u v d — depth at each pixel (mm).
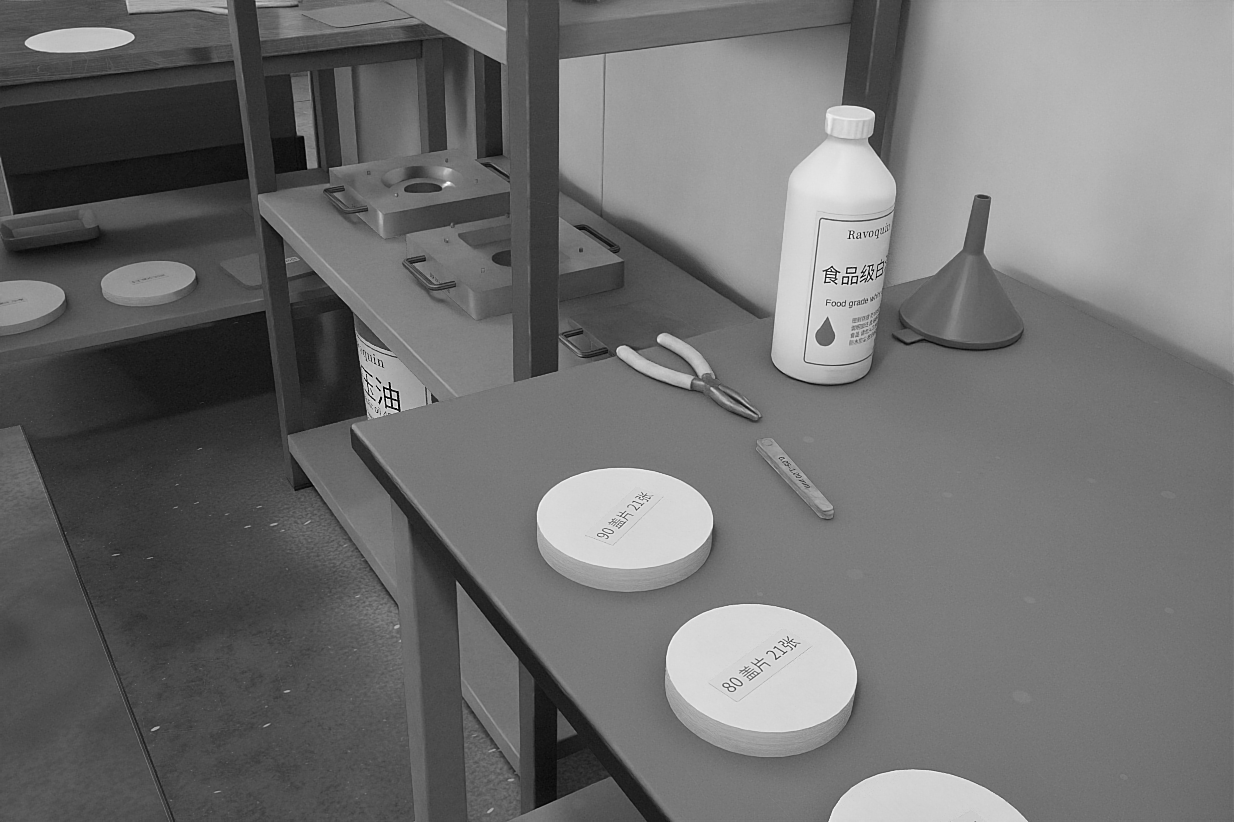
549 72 1150
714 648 751
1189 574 860
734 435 1003
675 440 994
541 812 1306
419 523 908
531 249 1226
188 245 2571
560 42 1188
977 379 1097
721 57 1682
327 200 2038
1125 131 1172
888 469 965
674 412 1032
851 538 885
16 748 611
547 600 816
